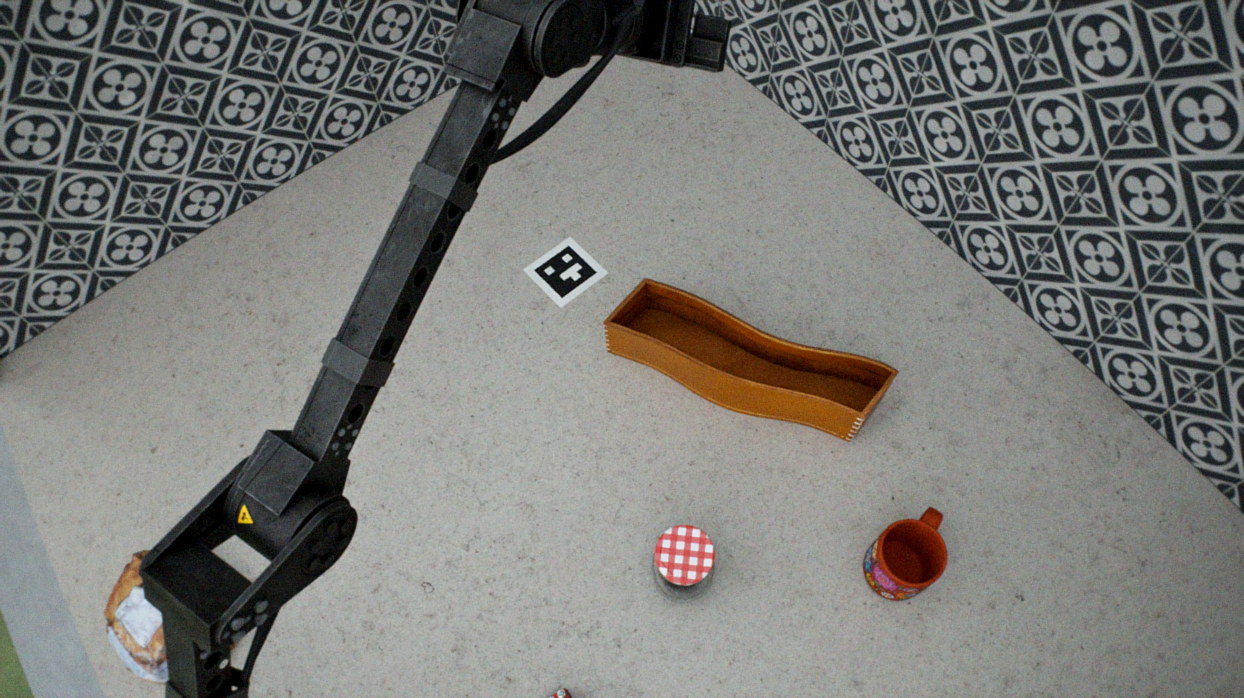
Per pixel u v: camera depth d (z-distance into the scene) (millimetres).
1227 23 664
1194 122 749
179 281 1203
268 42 1090
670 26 663
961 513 989
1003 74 919
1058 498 992
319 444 551
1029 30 852
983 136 1002
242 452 1063
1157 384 984
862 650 916
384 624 949
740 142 1292
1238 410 893
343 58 1191
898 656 911
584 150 1295
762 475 1024
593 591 961
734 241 1198
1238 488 954
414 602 961
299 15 1091
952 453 1027
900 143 1139
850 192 1236
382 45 1220
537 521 1005
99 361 1140
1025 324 1114
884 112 1129
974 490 1002
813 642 923
